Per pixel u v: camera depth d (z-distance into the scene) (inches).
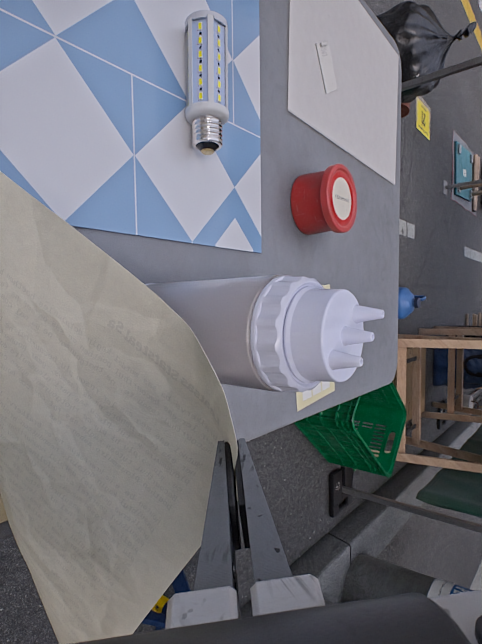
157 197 13.73
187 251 14.92
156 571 7.53
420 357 97.29
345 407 66.45
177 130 14.28
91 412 7.33
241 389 17.50
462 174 154.23
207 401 6.09
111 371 6.95
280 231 19.26
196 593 3.58
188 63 13.79
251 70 17.16
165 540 7.35
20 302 7.22
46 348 7.28
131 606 7.89
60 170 11.24
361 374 26.59
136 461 7.27
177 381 6.41
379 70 26.77
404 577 76.87
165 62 13.80
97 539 7.89
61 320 7.01
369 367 27.51
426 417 125.04
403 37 76.97
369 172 26.47
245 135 17.01
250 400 17.98
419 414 98.17
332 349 8.66
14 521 8.87
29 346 7.39
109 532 7.77
